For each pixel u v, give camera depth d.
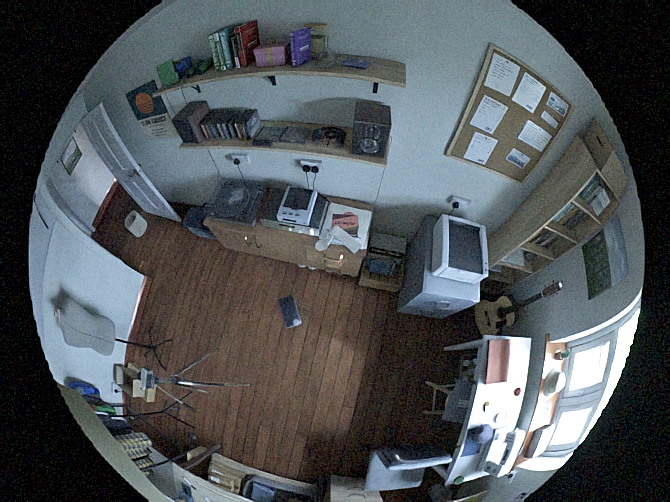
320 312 2.202
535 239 1.335
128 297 1.868
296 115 1.230
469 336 2.103
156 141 1.505
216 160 1.707
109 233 2.505
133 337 1.918
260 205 1.767
